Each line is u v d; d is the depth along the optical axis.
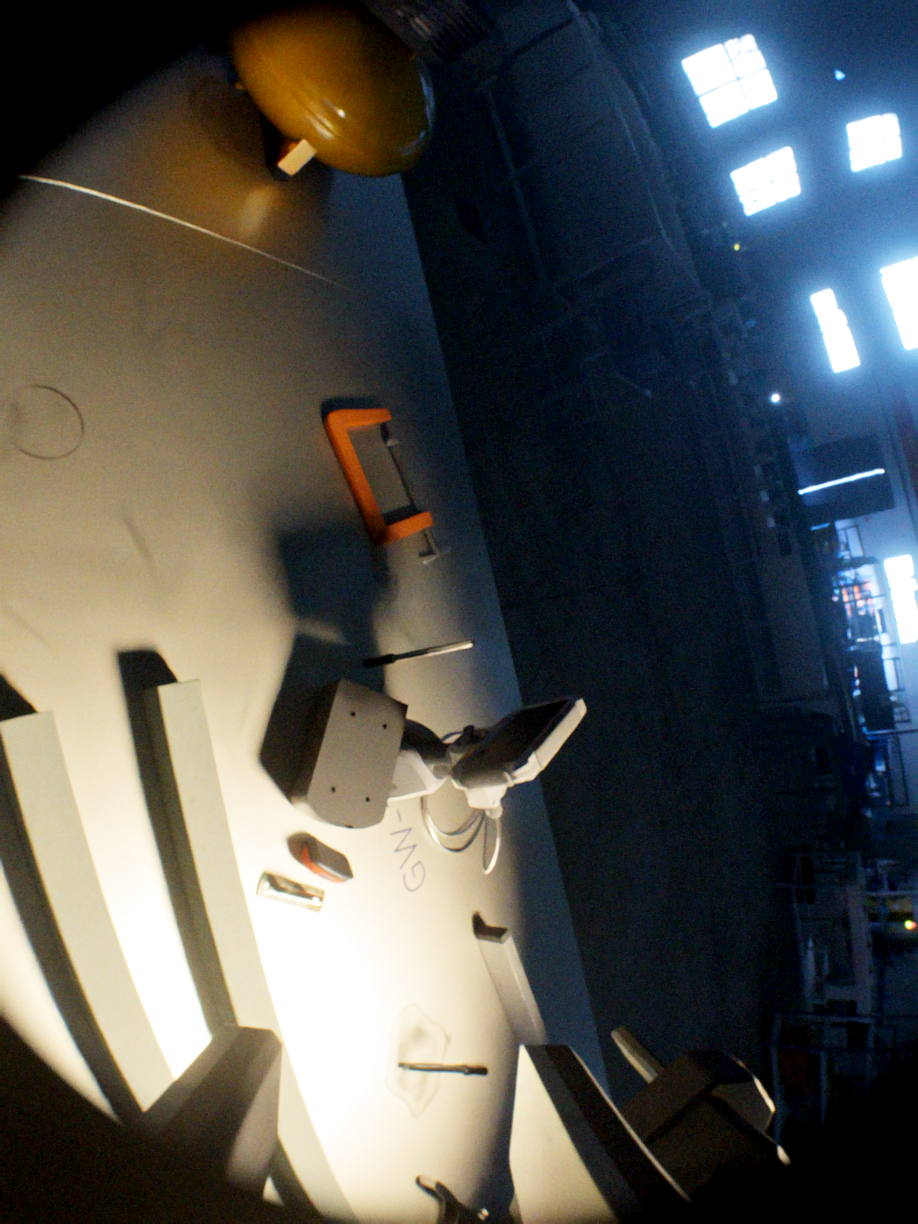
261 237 0.710
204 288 0.624
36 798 0.374
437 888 0.746
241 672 0.580
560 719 0.587
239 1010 0.458
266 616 0.618
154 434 0.547
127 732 0.475
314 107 0.643
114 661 0.478
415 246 1.022
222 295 0.644
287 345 0.717
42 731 0.388
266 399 0.674
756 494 6.465
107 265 0.526
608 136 2.985
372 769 0.613
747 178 17.453
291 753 0.609
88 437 0.491
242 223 0.686
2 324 0.434
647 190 2.878
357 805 0.588
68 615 0.452
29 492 0.441
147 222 0.570
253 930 0.489
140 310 0.552
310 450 0.718
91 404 0.497
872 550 21.314
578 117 3.064
